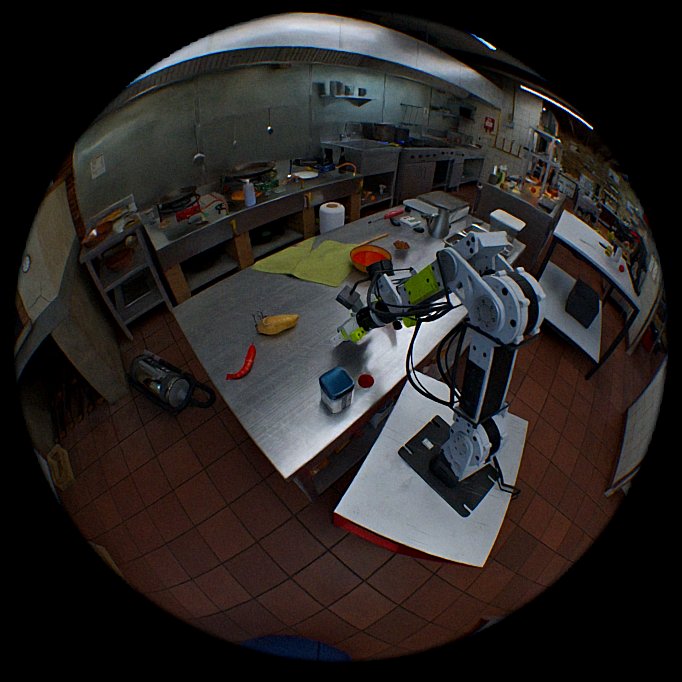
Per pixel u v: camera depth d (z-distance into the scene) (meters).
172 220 1.945
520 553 0.899
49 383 1.360
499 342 0.280
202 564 0.897
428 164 3.199
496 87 2.636
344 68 2.118
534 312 0.254
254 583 0.875
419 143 3.036
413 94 3.015
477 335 0.317
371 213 3.311
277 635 0.618
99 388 1.301
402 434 0.550
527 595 0.610
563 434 1.383
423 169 3.198
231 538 1.036
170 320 2.006
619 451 1.100
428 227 1.255
